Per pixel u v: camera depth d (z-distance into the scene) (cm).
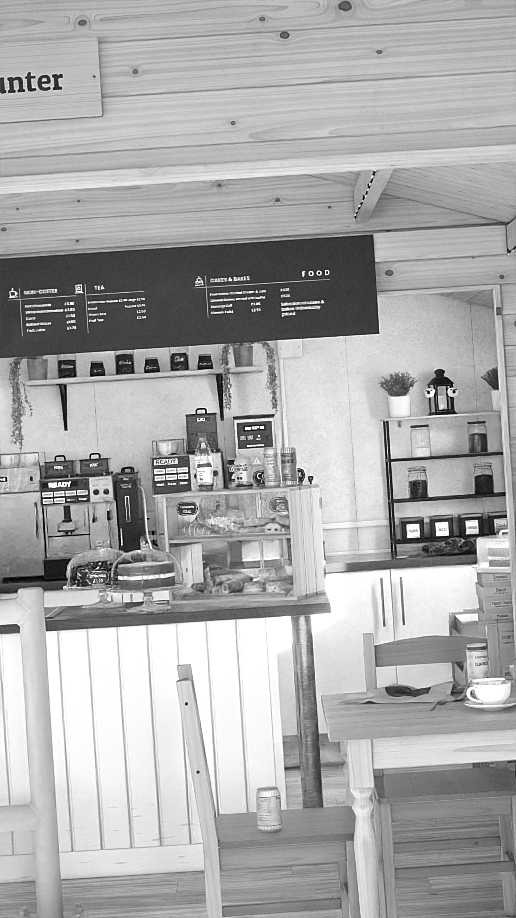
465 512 1013.3
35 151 432.2
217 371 990.5
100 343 764.5
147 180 435.3
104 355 1012.5
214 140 432.1
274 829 565.6
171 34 431.8
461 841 648.1
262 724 745.5
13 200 768.8
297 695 794.9
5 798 746.1
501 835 646.7
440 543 964.3
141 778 745.8
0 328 764.5
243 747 746.7
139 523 977.0
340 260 763.9
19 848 746.4
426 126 431.9
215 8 431.7
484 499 1013.2
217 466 959.7
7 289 764.2
